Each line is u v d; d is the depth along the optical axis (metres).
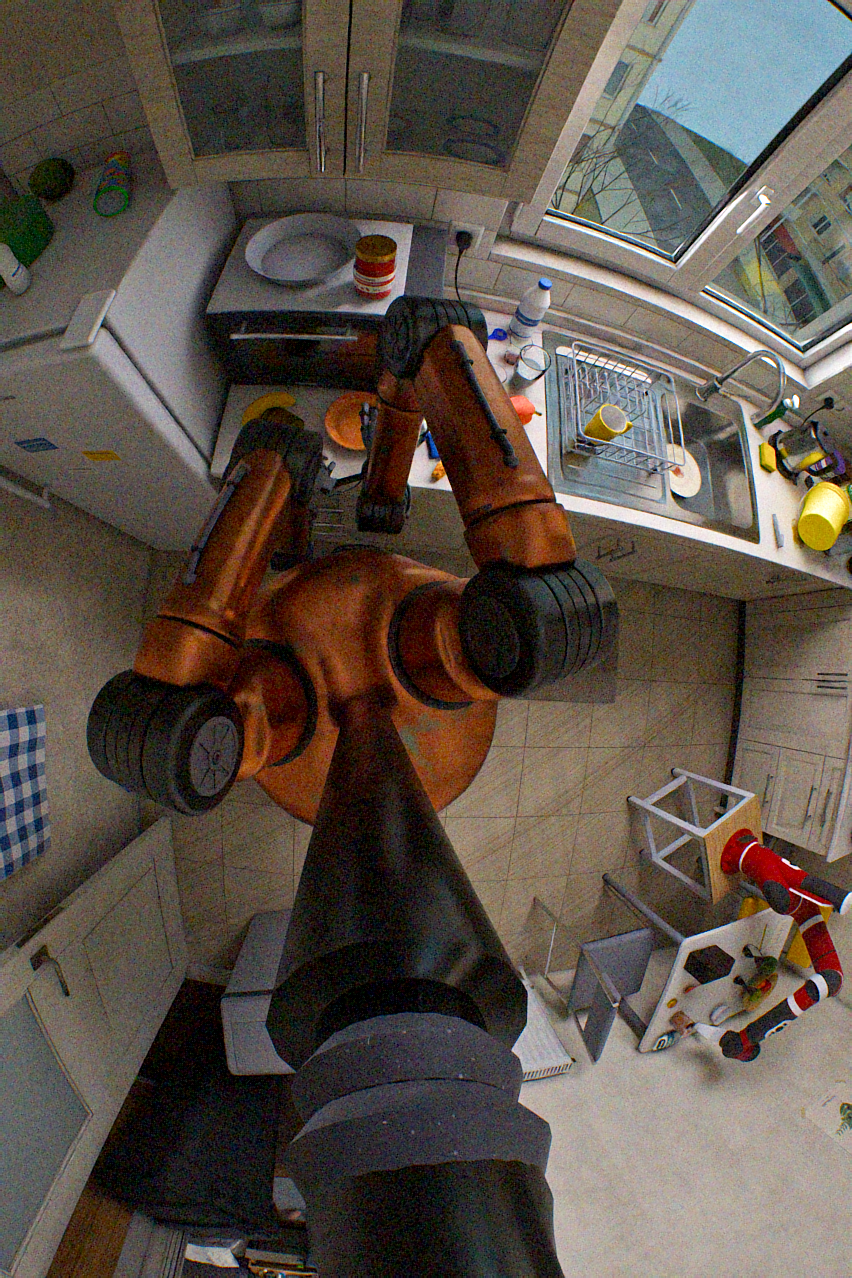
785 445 1.055
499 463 0.344
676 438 1.265
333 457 0.961
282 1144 1.639
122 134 0.359
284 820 1.782
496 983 0.065
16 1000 0.526
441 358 0.363
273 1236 0.539
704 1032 0.987
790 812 1.464
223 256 0.694
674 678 2.016
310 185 0.624
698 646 2.041
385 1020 0.051
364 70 0.224
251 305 0.668
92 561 1.284
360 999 0.058
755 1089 0.737
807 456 0.994
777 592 1.642
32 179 0.306
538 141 0.321
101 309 0.399
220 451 0.932
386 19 0.143
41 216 0.339
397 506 0.645
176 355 0.653
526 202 0.439
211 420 0.905
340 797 0.151
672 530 1.056
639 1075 1.047
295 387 0.956
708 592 1.899
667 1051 1.144
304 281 0.653
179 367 0.679
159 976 1.325
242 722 0.375
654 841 1.978
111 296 0.404
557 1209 0.485
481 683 0.418
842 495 0.973
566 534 0.347
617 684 1.974
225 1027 1.025
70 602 1.176
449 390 0.362
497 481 0.344
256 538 0.392
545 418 1.025
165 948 1.454
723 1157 0.481
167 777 0.283
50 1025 0.600
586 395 1.048
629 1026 1.371
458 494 0.390
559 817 1.920
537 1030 1.359
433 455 0.973
